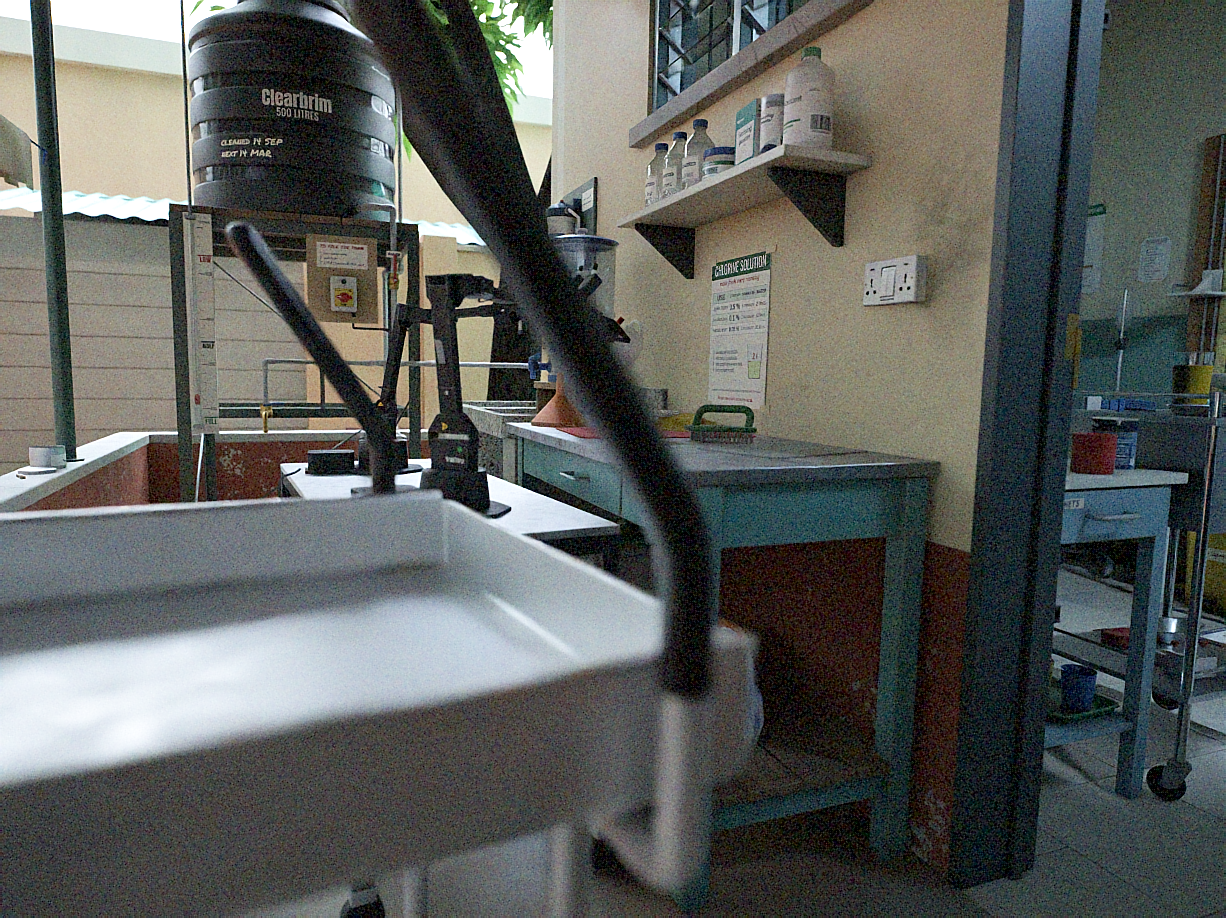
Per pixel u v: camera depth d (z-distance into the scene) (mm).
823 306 1795
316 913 1364
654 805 1723
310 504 886
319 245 3262
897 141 1564
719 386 2237
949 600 1466
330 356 899
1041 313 1371
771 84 1967
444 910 1377
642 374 2743
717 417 2260
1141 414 1812
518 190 319
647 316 2693
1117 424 1716
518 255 325
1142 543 1741
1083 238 1387
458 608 793
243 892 336
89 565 789
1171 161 3768
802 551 1892
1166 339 3809
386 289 4177
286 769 340
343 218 3280
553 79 3589
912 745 1564
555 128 3579
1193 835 1646
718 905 1403
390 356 2076
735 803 1393
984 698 1422
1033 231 1344
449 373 1476
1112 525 1638
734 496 1339
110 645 672
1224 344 3550
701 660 389
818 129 1605
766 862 1529
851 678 1734
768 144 1720
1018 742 1463
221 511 843
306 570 890
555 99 3569
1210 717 2229
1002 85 1330
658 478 367
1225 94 3544
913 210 1528
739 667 458
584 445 1695
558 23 3504
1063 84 1332
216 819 328
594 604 633
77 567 785
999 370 1350
